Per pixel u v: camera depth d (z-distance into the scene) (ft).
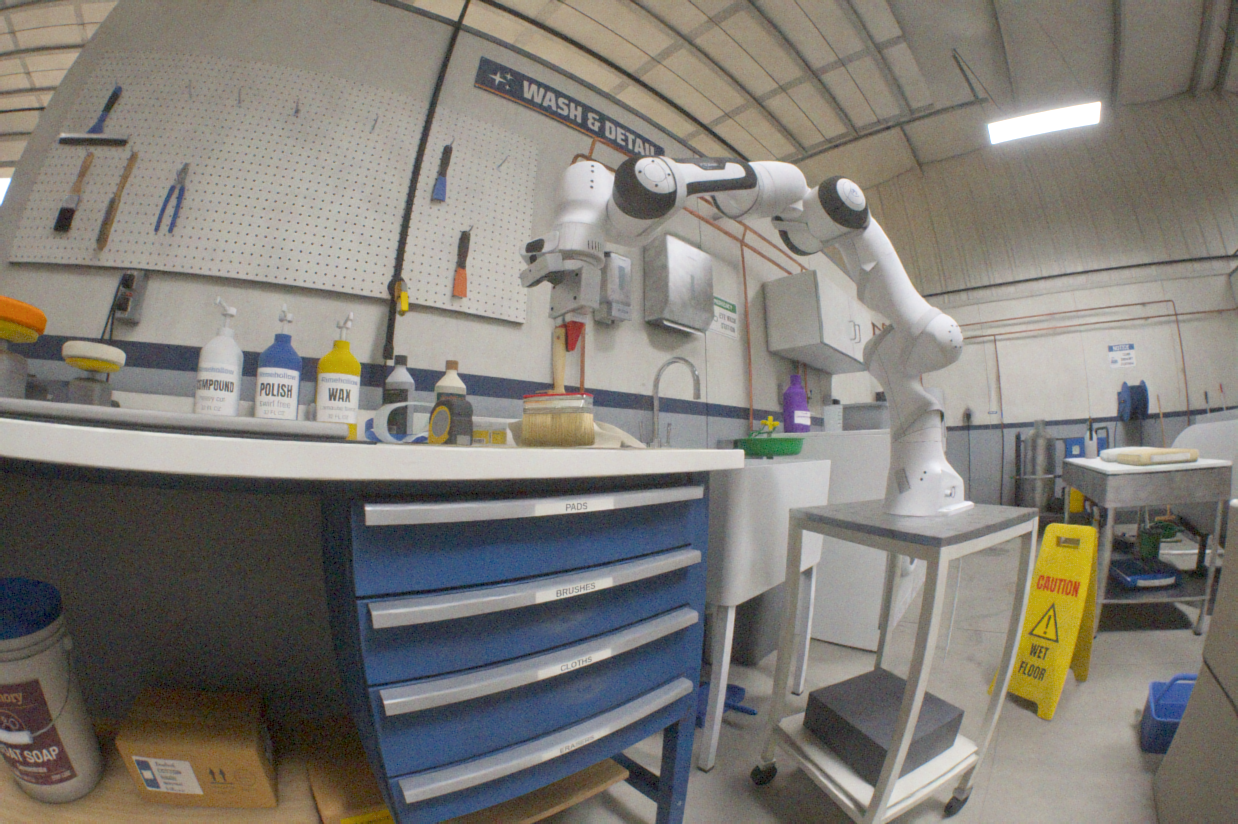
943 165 12.183
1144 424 6.446
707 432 5.998
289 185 2.694
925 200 12.972
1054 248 9.034
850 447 5.399
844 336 7.166
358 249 3.124
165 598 1.950
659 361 5.444
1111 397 7.564
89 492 1.616
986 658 3.669
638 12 6.883
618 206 1.933
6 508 0.982
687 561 1.994
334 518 1.539
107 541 1.678
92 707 1.181
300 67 2.639
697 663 2.214
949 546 1.588
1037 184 9.113
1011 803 1.367
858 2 5.556
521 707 1.454
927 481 2.183
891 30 6.014
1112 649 2.402
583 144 4.863
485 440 3.368
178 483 2.000
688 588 2.111
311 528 2.841
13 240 0.957
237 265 2.461
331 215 2.957
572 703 1.608
